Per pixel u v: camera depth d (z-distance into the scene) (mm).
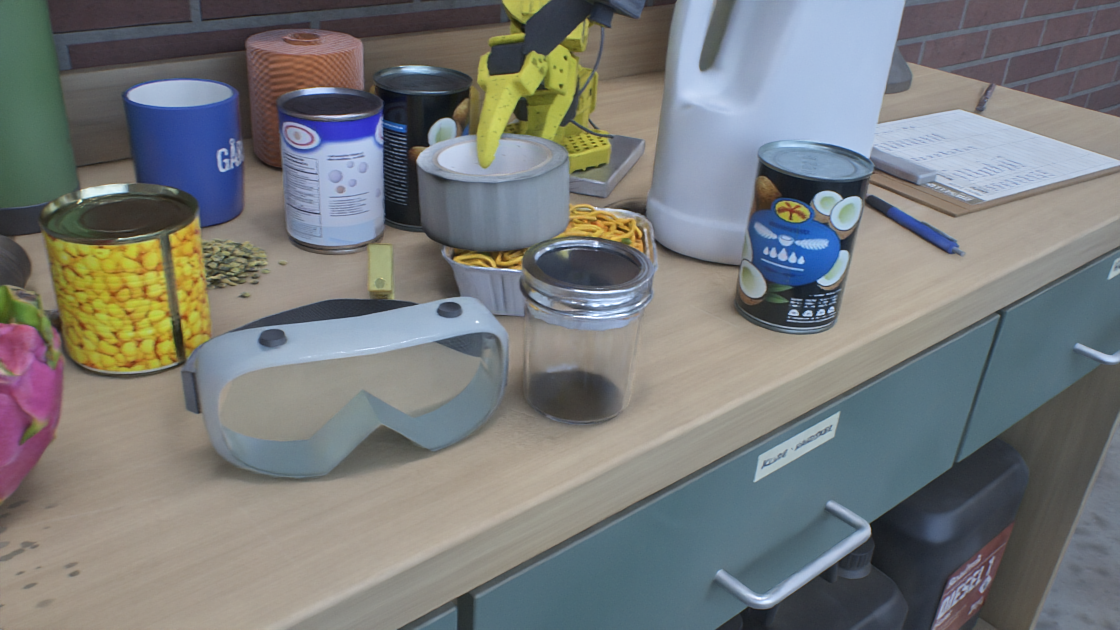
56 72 711
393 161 754
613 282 525
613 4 639
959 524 1269
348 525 469
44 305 636
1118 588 1800
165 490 483
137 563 438
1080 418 1358
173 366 578
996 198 924
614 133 1036
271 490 488
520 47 693
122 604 416
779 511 696
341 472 504
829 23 667
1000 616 1542
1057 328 940
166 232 541
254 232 757
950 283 758
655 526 590
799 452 678
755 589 724
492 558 490
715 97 721
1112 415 1323
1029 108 1240
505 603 519
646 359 626
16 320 430
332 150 691
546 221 655
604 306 512
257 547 452
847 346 659
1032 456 1428
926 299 730
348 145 693
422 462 516
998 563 1449
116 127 859
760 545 698
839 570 1258
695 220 743
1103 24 2242
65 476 487
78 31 841
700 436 575
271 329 475
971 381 844
